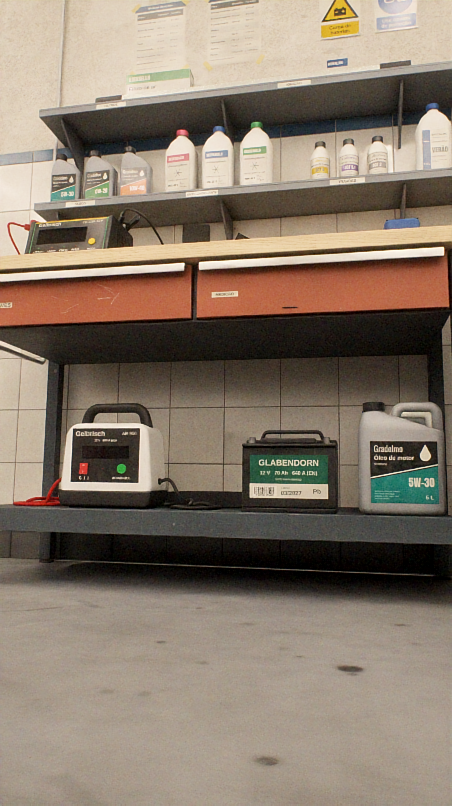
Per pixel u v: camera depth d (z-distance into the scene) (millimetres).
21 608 1399
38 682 889
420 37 2238
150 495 1685
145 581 1799
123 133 2370
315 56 2312
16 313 1734
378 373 2111
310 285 1573
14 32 2604
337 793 582
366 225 2187
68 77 2520
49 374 2269
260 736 710
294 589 1697
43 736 702
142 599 1525
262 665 987
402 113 2214
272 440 1608
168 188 2183
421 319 1585
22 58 2578
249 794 578
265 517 1535
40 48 2566
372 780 608
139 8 2493
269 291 1593
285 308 1579
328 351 1983
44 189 2473
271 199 2109
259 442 1682
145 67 2450
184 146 2191
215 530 1556
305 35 2331
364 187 2014
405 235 1499
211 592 1634
